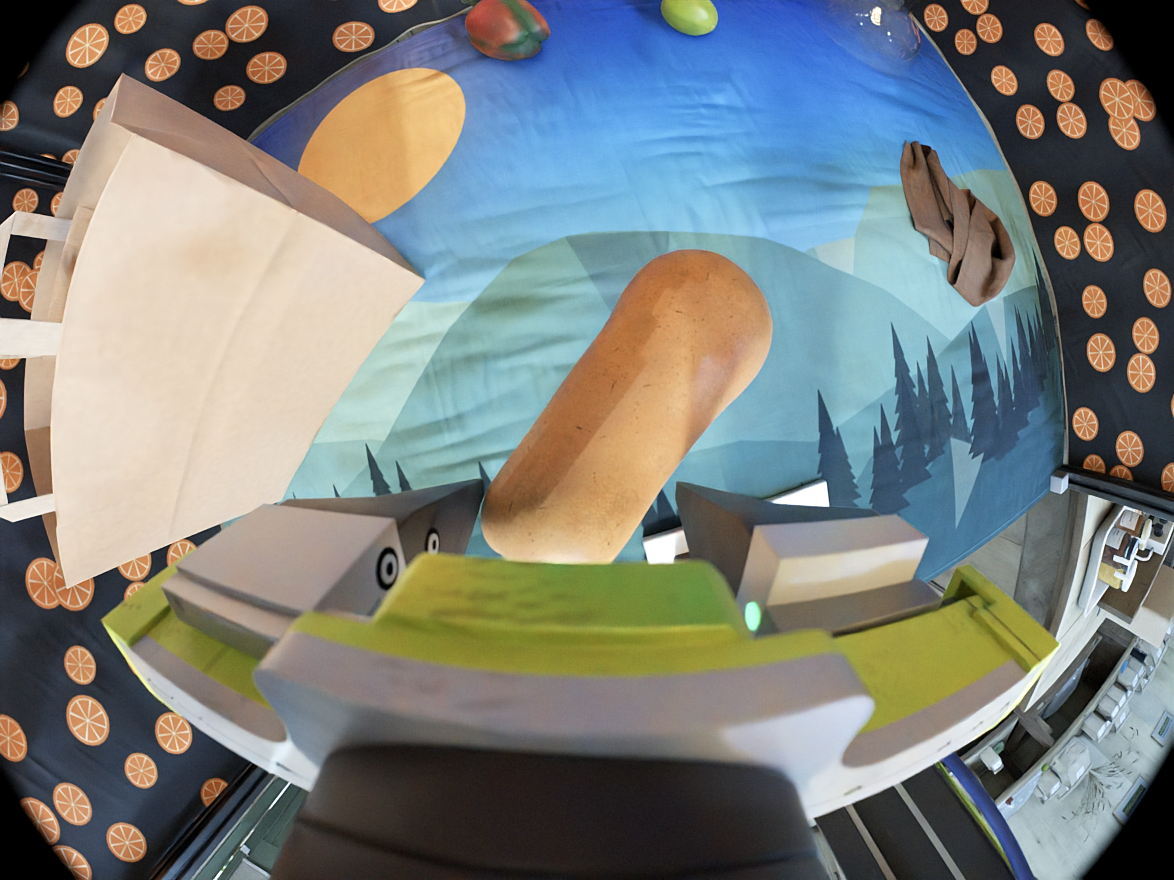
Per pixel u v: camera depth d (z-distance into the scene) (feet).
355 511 0.231
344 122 0.963
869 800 0.294
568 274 1.005
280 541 0.172
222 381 0.578
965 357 0.916
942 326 0.913
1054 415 0.872
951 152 0.775
